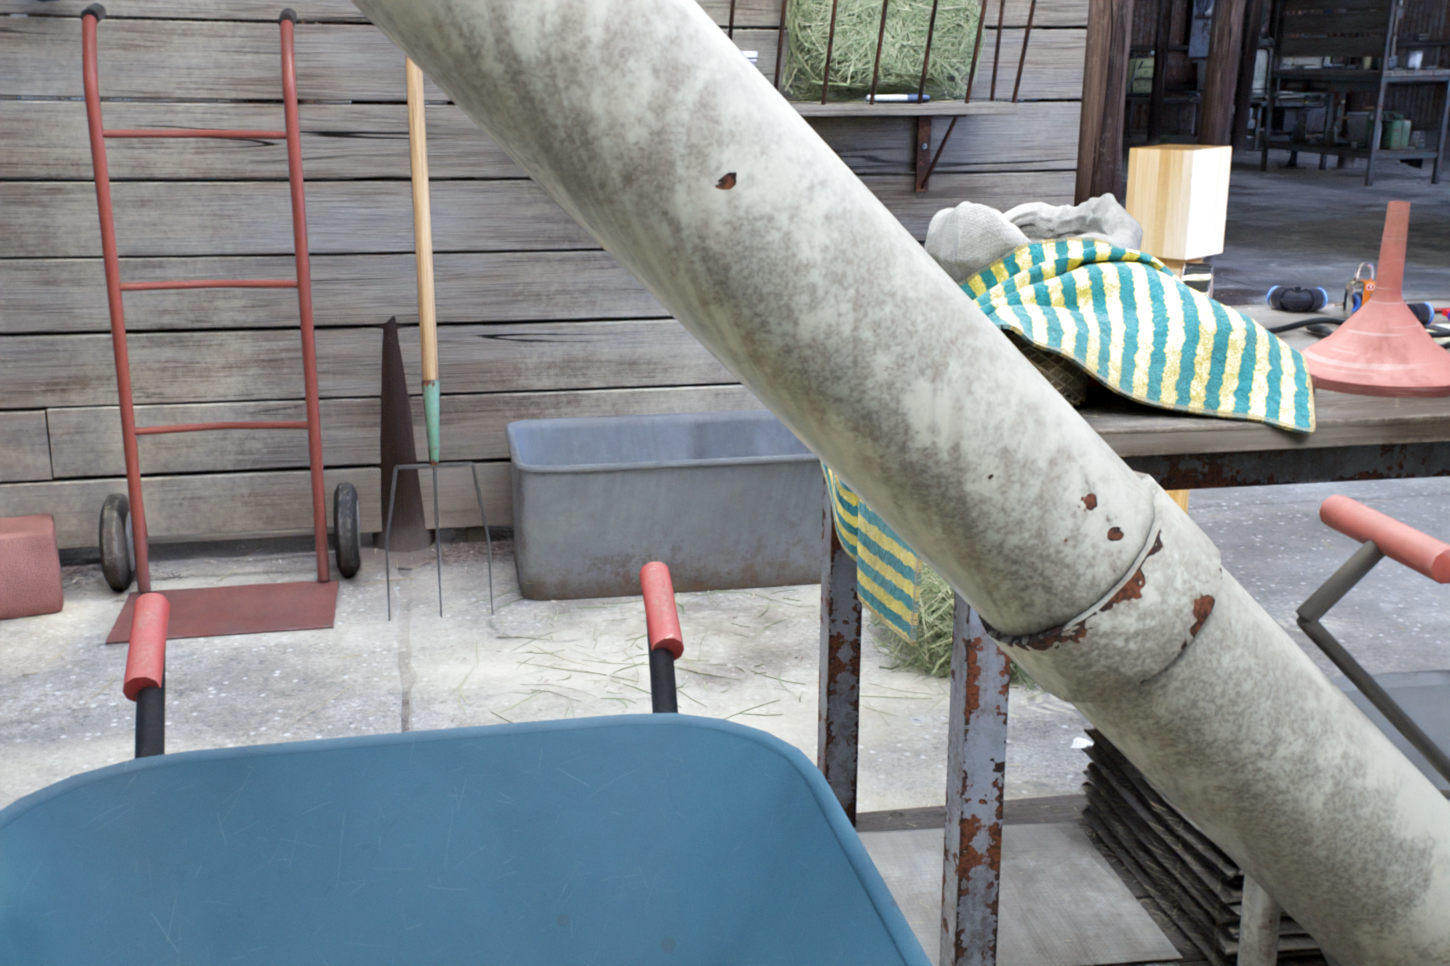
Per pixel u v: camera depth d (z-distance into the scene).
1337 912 0.865
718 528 3.168
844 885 1.046
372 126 3.239
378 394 3.383
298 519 3.420
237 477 3.371
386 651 2.909
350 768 1.213
